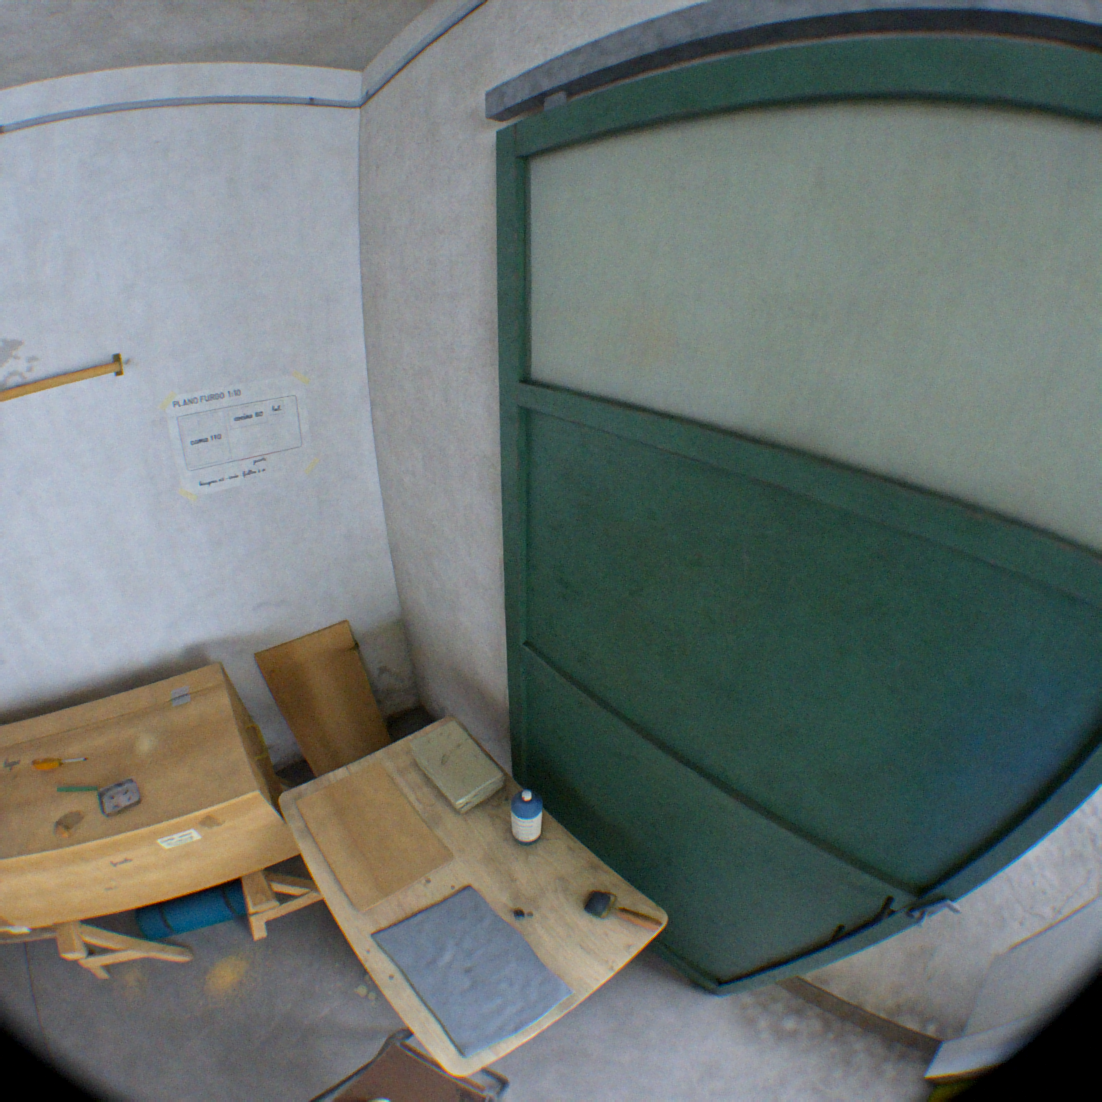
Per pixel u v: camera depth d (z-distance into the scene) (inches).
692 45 13.47
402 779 36.32
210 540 45.15
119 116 25.49
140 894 20.22
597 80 18.15
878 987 16.57
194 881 24.65
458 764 35.90
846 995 17.66
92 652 35.96
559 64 18.44
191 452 41.70
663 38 13.92
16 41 10.65
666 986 26.77
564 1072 16.74
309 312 46.75
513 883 26.46
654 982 27.61
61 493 32.02
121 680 38.83
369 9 27.46
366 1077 11.00
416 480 48.76
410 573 58.08
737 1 10.86
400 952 19.52
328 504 54.58
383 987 16.41
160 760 28.44
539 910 24.00
